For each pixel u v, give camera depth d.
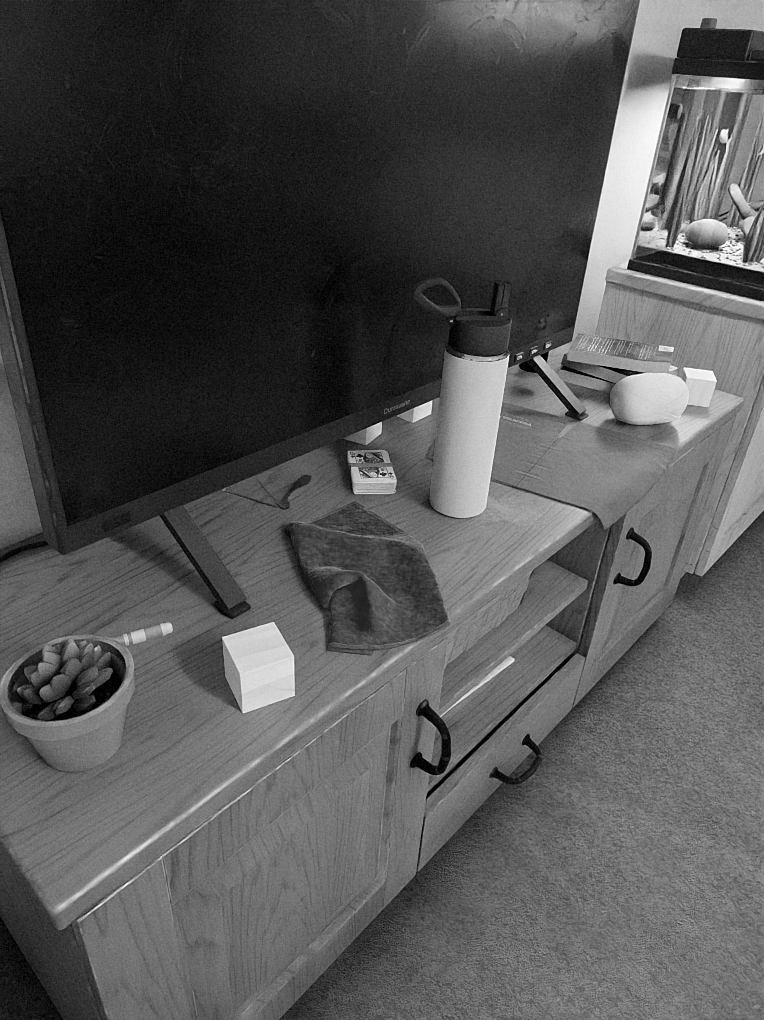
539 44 0.920
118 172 0.592
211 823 0.595
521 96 0.934
